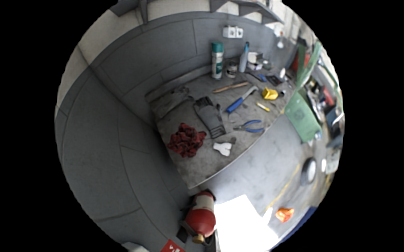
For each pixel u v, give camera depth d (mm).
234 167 1057
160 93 510
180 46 365
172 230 156
